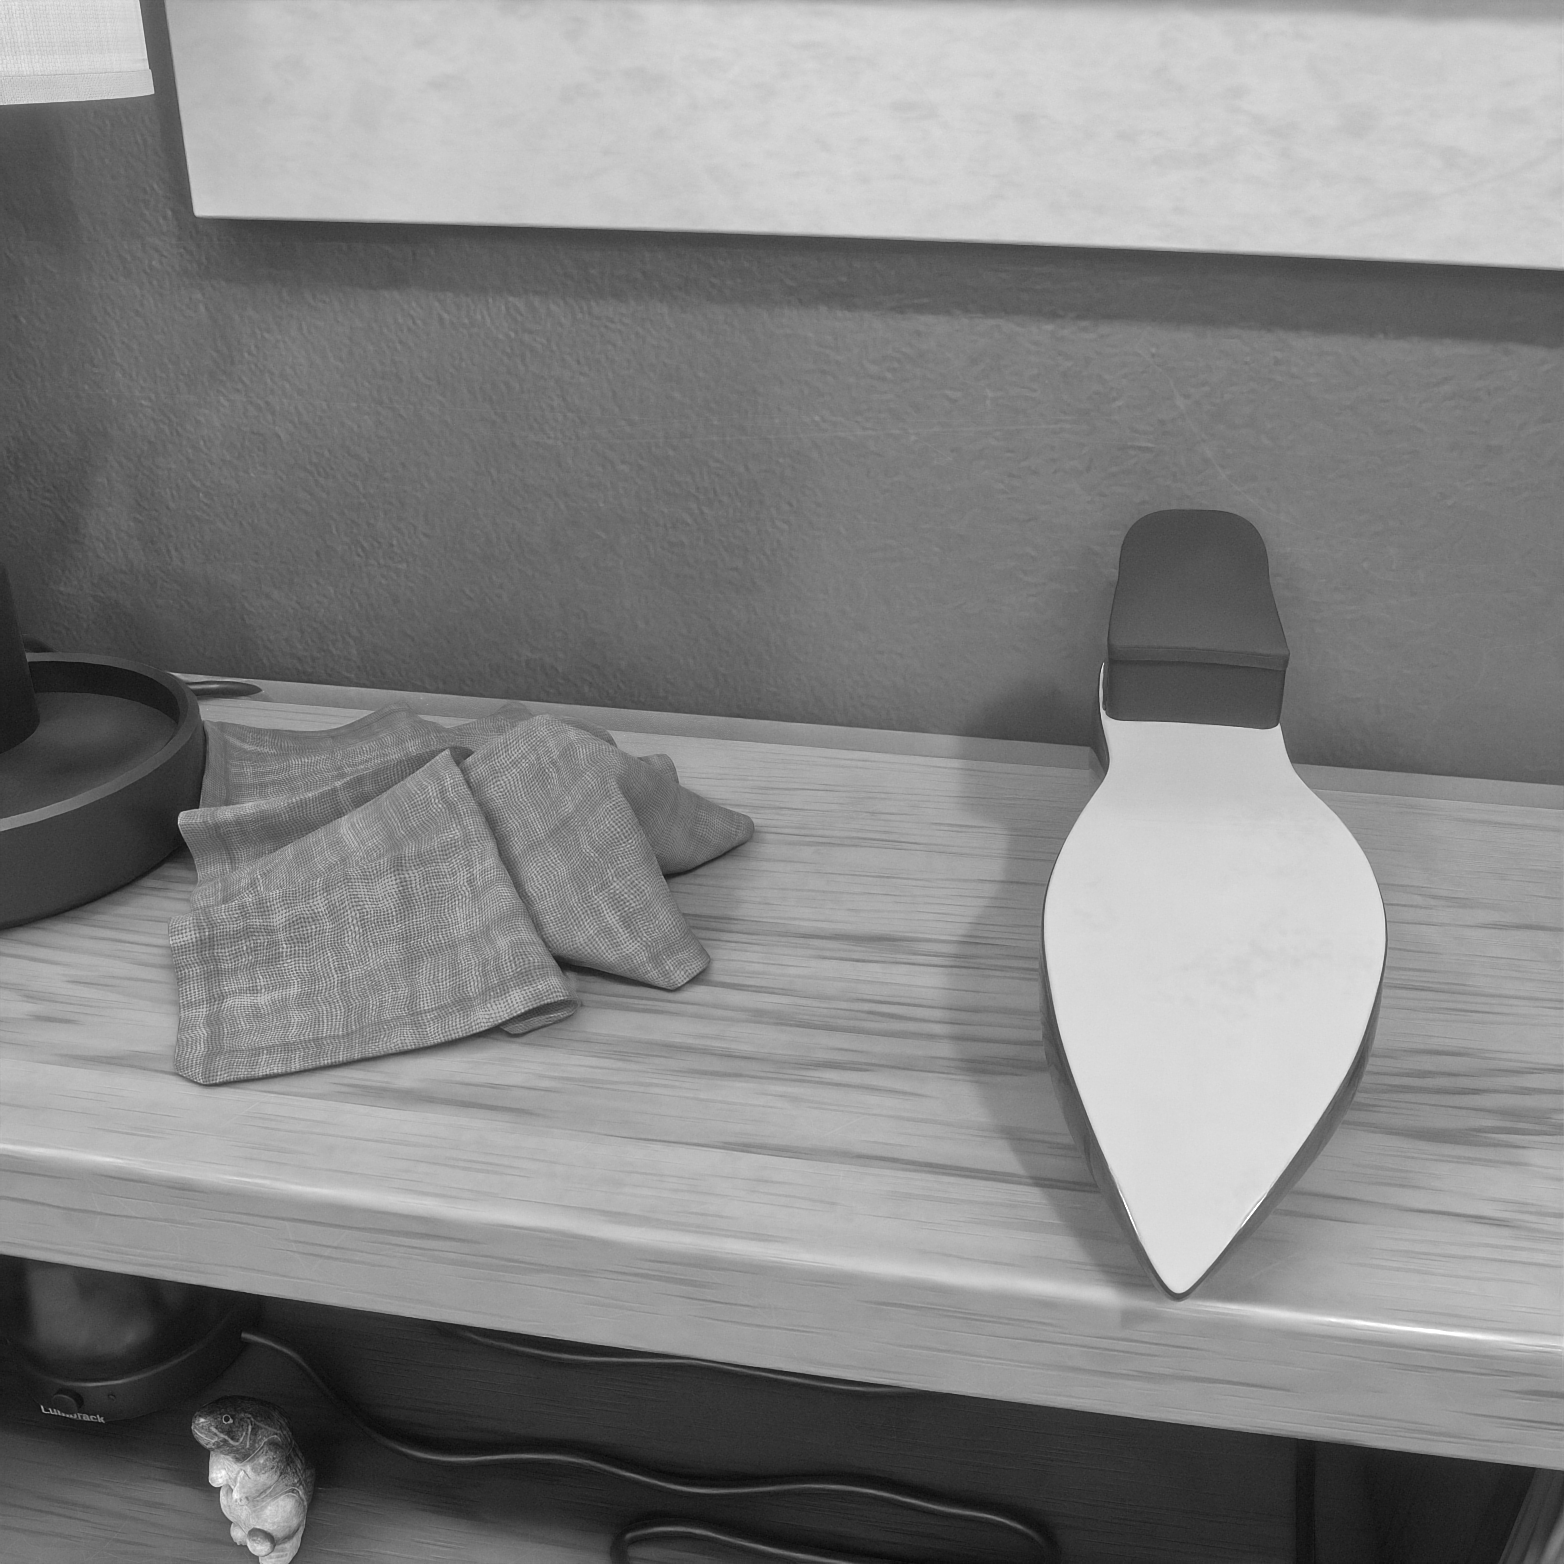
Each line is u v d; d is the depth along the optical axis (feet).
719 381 1.656
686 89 1.465
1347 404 1.560
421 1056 1.227
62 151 1.653
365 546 1.817
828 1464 1.757
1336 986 1.061
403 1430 1.788
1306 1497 1.700
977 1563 1.642
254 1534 1.584
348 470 1.775
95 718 1.640
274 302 1.695
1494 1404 0.994
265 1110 1.162
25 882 1.360
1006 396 1.613
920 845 1.559
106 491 1.839
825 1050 1.243
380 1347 1.902
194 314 1.717
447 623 1.847
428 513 1.784
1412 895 1.482
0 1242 1.165
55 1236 1.150
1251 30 1.363
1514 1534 1.191
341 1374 1.862
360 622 1.866
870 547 1.716
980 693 1.776
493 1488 1.719
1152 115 1.410
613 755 1.365
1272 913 1.109
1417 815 1.636
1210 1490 1.729
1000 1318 1.028
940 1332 1.043
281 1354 1.888
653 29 1.445
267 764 1.632
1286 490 1.611
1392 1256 1.039
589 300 1.638
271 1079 1.196
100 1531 1.654
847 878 1.496
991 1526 1.684
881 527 1.703
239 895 1.399
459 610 1.837
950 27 1.403
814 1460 1.761
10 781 1.501
